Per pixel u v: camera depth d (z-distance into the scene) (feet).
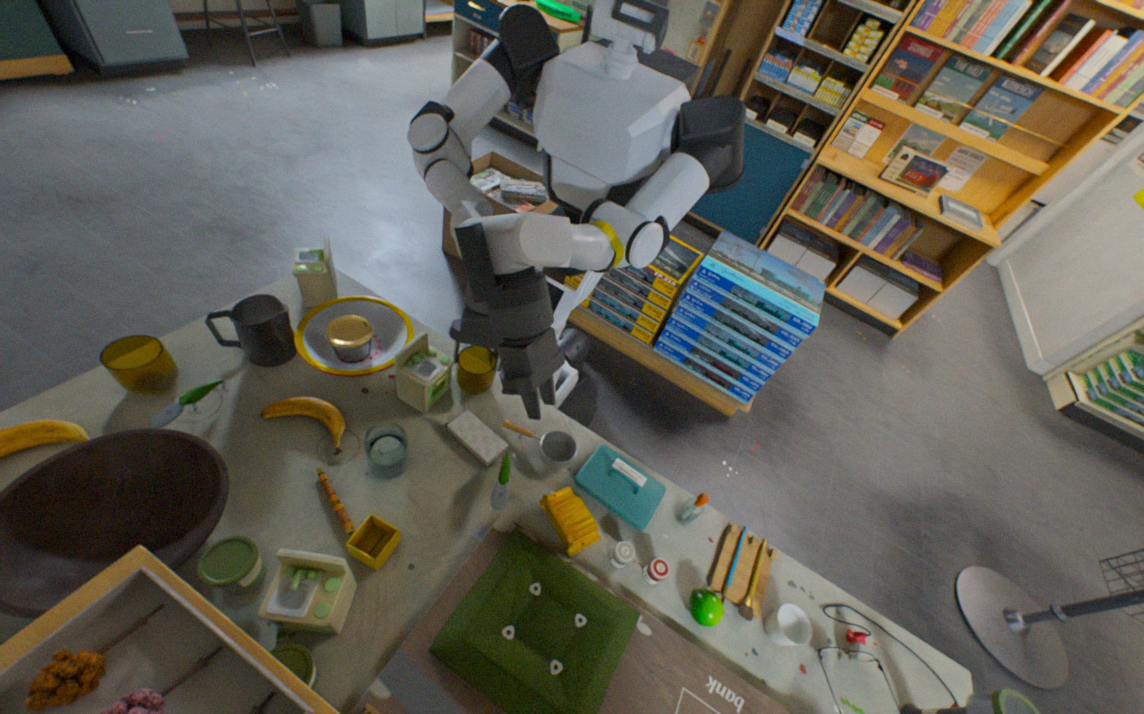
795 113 9.456
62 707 1.363
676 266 6.587
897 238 8.919
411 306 7.005
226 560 1.926
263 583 2.113
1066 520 7.563
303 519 2.331
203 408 2.569
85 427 2.357
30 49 8.017
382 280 7.207
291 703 1.484
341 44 12.616
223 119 8.965
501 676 1.975
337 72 11.539
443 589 2.286
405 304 7.001
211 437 2.478
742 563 2.737
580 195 3.131
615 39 2.521
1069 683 5.676
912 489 7.145
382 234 7.919
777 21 7.841
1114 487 8.457
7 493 1.913
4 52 7.786
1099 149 18.523
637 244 2.360
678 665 2.254
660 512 2.869
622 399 6.856
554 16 9.893
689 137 2.579
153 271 6.234
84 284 5.844
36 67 8.167
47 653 1.415
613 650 2.167
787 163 9.039
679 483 6.150
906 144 8.864
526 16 2.777
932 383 9.189
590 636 2.148
